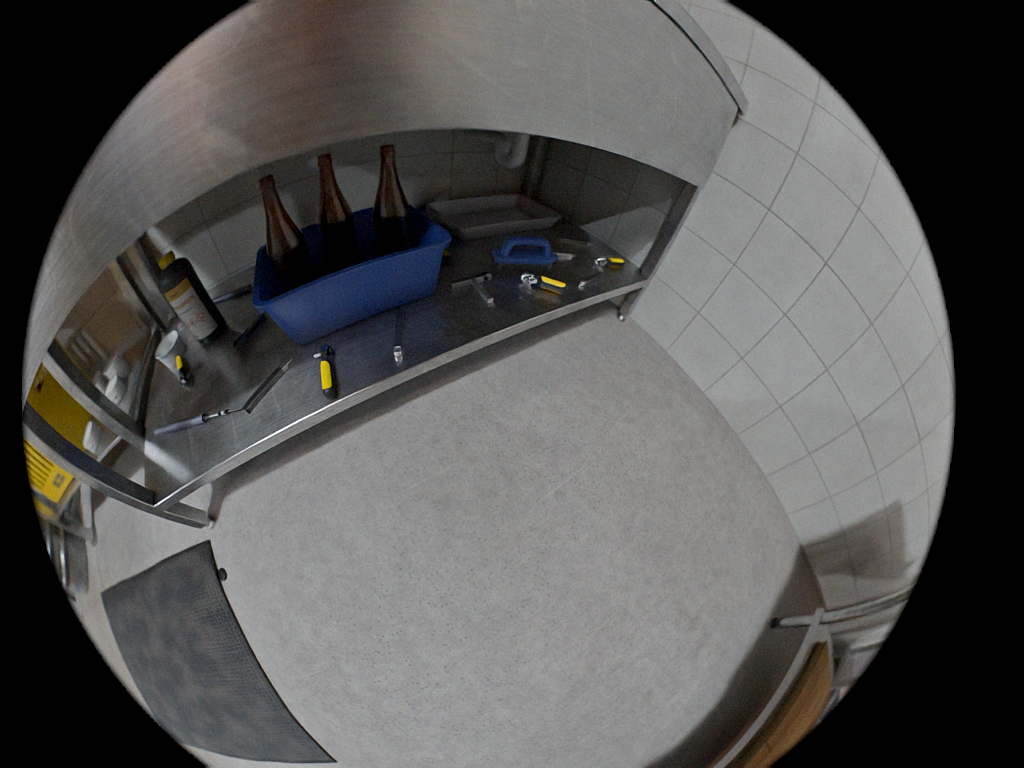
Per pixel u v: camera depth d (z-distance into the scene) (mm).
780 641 284
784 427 518
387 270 411
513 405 650
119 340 316
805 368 414
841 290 242
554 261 619
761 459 617
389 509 491
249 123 70
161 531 315
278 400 369
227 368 385
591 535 504
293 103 78
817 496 418
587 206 808
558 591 439
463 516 503
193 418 304
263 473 478
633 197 649
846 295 232
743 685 234
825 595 301
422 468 545
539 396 673
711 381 721
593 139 224
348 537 448
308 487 484
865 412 243
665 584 446
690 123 228
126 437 230
